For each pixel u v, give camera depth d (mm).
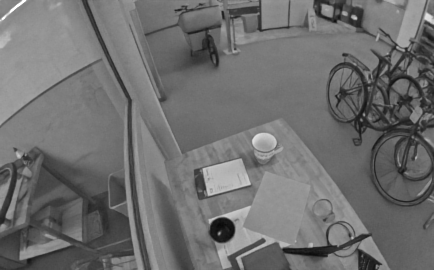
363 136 1930
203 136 2136
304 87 2545
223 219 688
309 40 3694
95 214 1662
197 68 3144
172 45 4115
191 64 3276
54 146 1113
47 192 1368
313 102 2333
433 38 2799
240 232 716
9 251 1044
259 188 820
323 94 2426
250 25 3996
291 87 2560
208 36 2725
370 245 606
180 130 2233
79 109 1036
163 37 4708
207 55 3452
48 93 839
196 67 3173
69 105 977
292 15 3998
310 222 706
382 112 1734
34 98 800
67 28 652
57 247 1250
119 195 1436
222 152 955
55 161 1204
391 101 2284
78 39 731
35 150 1017
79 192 1497
